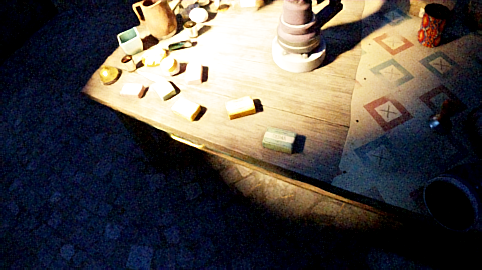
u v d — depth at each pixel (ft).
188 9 4.134
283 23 2.426
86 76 8.654
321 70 2.409
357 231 2.914
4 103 9.638
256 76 2.746
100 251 4.452
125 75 3.708
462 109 1.422
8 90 10.204
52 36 11.977
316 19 2.279
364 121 1.857
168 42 3.830
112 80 3.671
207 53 3.341
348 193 1.607
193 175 4.848
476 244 0.996
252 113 2.442
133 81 3.550
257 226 3.697
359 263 2.622
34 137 7.580
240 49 3.129
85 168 6.037
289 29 2.362
